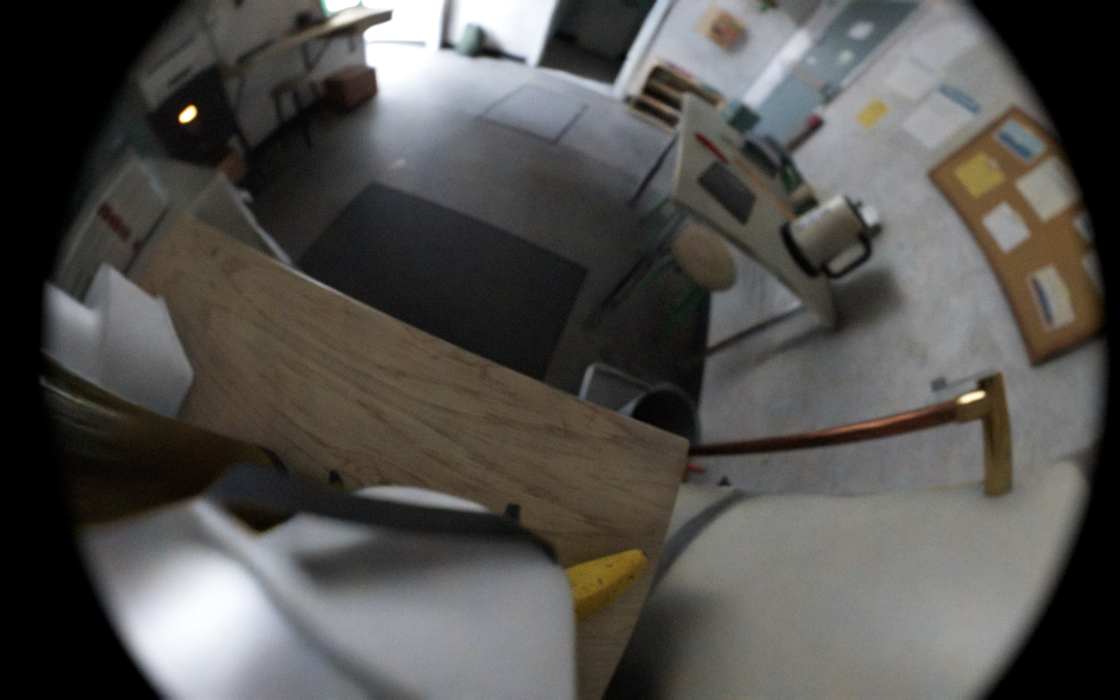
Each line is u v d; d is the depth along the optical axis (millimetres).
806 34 772
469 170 1286
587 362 1157
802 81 877
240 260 123
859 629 75
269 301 128
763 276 1016
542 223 1306
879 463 377
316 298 142
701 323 1371
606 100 2032
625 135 1853
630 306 1307
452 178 1239
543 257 1240
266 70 489
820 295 611
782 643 113
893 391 398
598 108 1916
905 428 150
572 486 160
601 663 125
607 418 180
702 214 513
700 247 928
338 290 914
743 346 1013
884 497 174
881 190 476
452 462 145
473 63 1746
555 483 158
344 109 1182
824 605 114
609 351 1203
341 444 126
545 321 1149
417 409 147
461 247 1134
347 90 1046
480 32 1540
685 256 883
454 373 159
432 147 1270
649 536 164
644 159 1794
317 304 141
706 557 261
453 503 57
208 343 101
